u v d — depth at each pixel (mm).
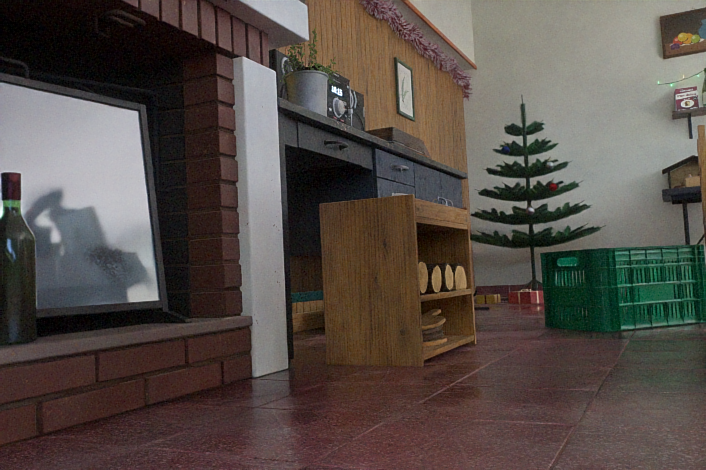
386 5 4173
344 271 1841
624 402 1168
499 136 5672
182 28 1533
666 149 5083
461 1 5556
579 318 2721
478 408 1178
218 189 1649
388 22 4309
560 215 4727
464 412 1151
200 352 1489
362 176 2588
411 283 1749
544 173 4908
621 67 5250
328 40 3540
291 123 2035
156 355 1365
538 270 5484
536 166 4725
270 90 1829
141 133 1584
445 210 1998
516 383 1411
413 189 2915
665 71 5106
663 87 5108
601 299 2378
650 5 5171
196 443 1024
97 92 1774
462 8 5568
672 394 1216
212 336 1530
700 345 1877
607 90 5291
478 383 1434
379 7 4050
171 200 1704
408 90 4566
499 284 5626
